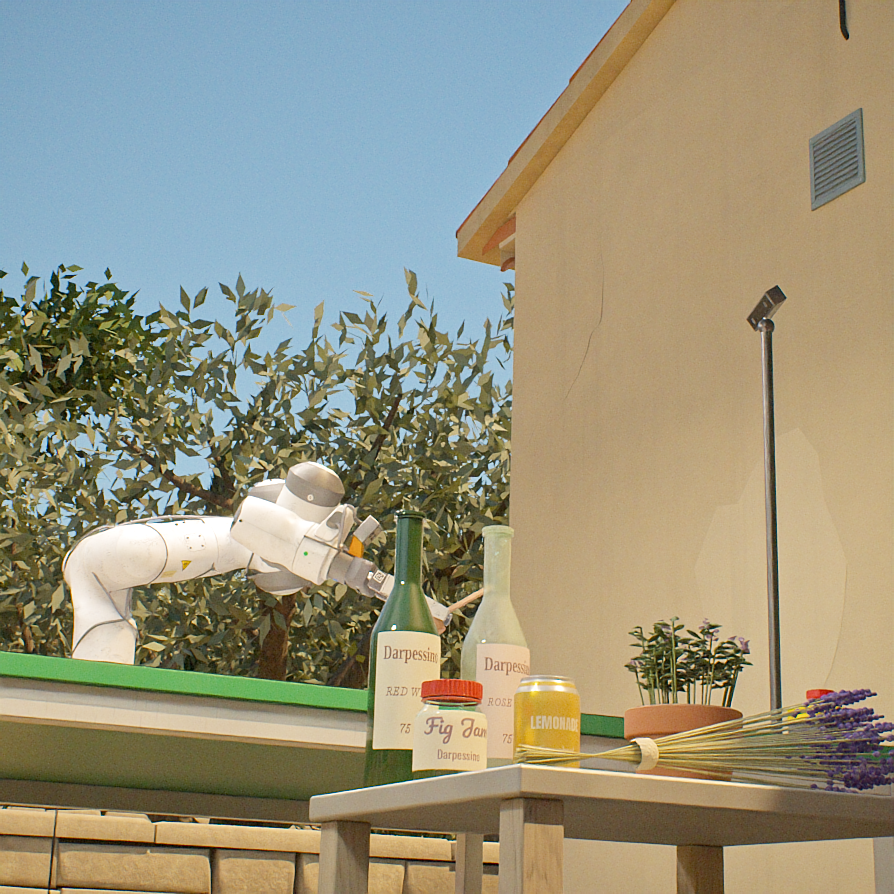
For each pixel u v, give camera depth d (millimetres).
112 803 3022
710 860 1865
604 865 4144
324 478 2762
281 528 2672
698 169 4275
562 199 4914
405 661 1690
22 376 42318
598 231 4690
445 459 7265
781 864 3540
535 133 5009
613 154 4684
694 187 4278
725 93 4219
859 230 3650
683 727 1768
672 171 4387
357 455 8293
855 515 3508
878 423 3490
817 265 3764
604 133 4750
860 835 1649
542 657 4586
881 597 3395
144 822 5523
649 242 4433
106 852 5451
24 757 2578
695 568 3998
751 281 3985
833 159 3768
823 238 3760
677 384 4200
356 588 2682
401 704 1678
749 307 3975
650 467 4250
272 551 2677
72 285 41175
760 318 2749
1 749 2475
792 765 1593
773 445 2668
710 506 3986
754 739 1547
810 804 1465
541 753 1440
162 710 1834
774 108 4015
